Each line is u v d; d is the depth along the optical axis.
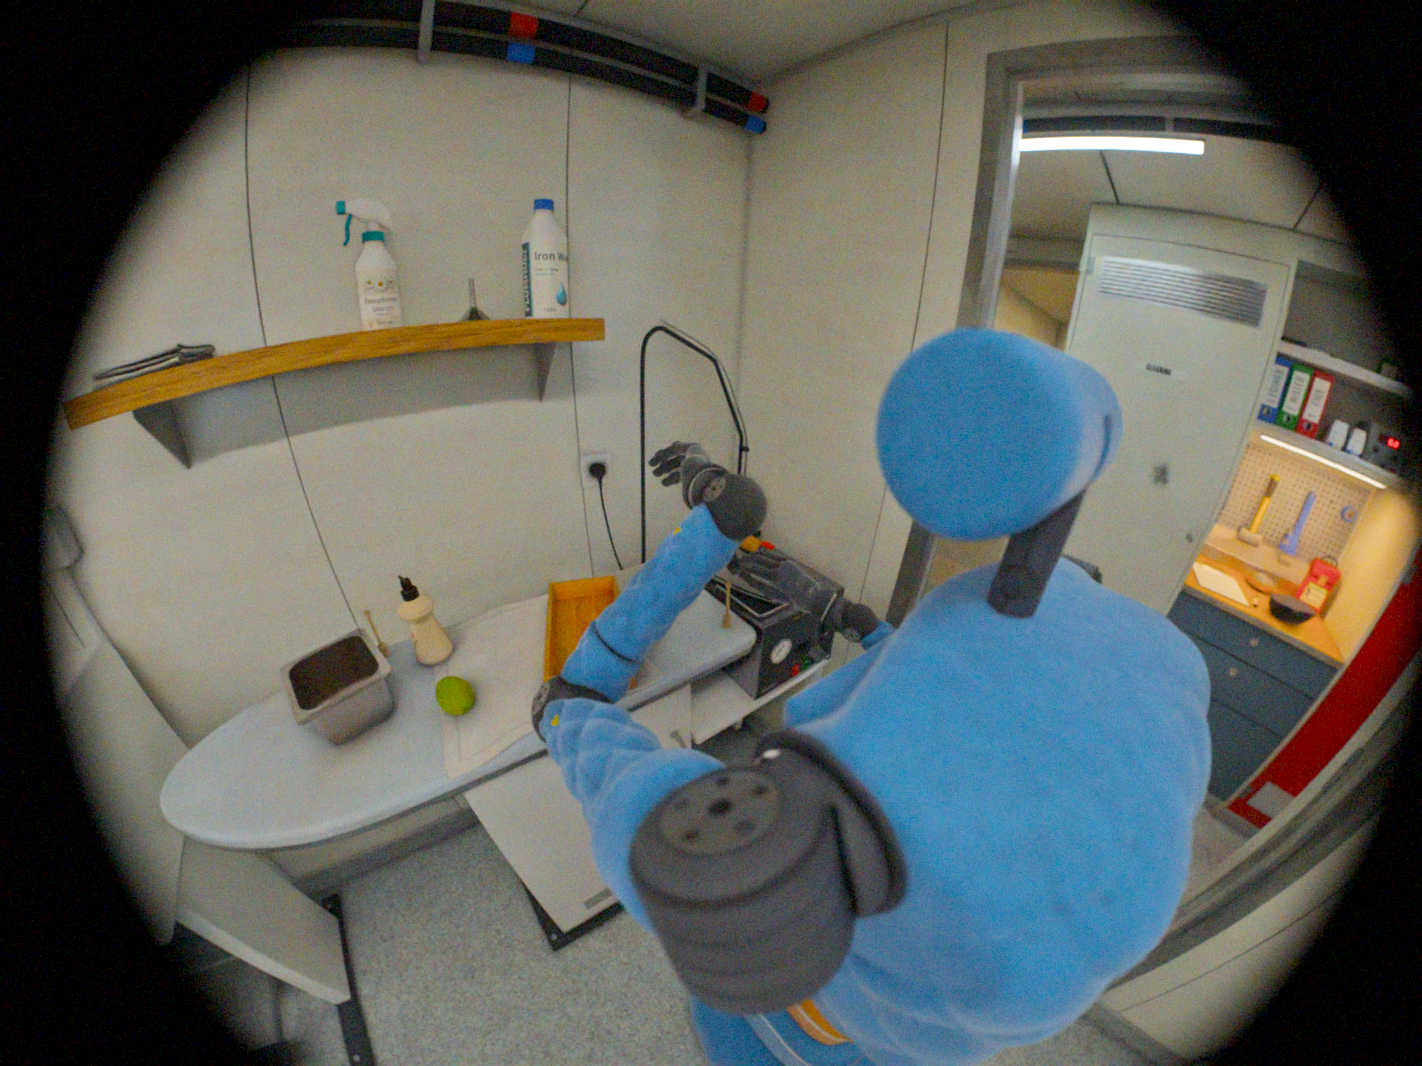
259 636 0.654
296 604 0.694
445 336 0.570
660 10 0.537
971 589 0.316
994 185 0.557
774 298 1.019
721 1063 0.653
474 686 0.680
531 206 0.698
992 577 0.335
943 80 0.534
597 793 0.268
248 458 0.552
